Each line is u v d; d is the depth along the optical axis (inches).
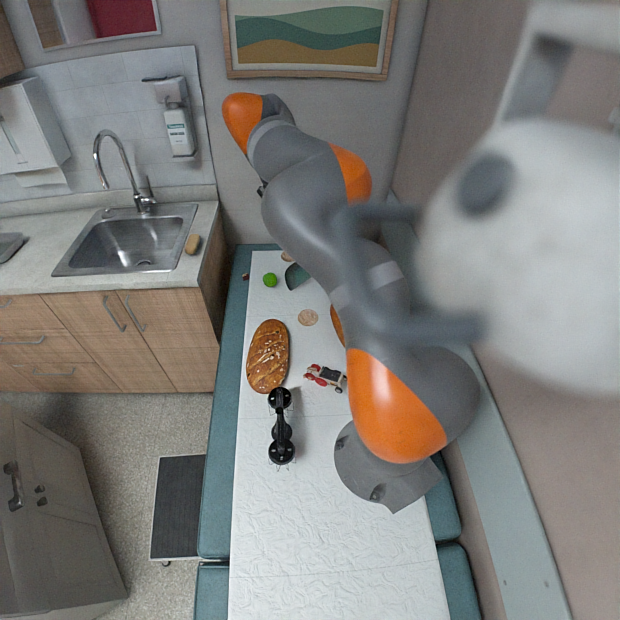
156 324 44.30
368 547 26.11
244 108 27.54
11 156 36.47
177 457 48.06
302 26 32.29
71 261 39.62
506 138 3.65
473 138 26.17
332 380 35.13
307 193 19.78
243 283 48.21
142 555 45.26
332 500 28.81
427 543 26.25
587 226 2.77
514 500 21.31
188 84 36.42
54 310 40.51
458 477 30.68
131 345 47.93
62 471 45.24
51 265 38.55
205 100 38.44
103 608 37.11
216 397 35.67
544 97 4.80
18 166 37.73
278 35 32.92
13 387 57.38
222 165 45.81
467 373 18.85
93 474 53.12
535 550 18.49
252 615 22.38
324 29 32.64
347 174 20.16
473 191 3.64
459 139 28.50
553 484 18.13
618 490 13.42
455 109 28.52
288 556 25.53
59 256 39.83
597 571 13.80
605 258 2.74
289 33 32.82
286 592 23.65
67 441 52.70
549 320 3.26
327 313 44.60
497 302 3.63
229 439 32.47
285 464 28.22
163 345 48.39
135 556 45.04
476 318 3.60
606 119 13.36
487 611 23.43
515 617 19.28
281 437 28.02
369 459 25.03
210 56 34.38
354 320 3.80
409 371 17.89
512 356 3.80
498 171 3.30
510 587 20.45
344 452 29.33
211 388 60.22
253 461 31.05
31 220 46.29
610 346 3.02
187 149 40.40
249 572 24.56
